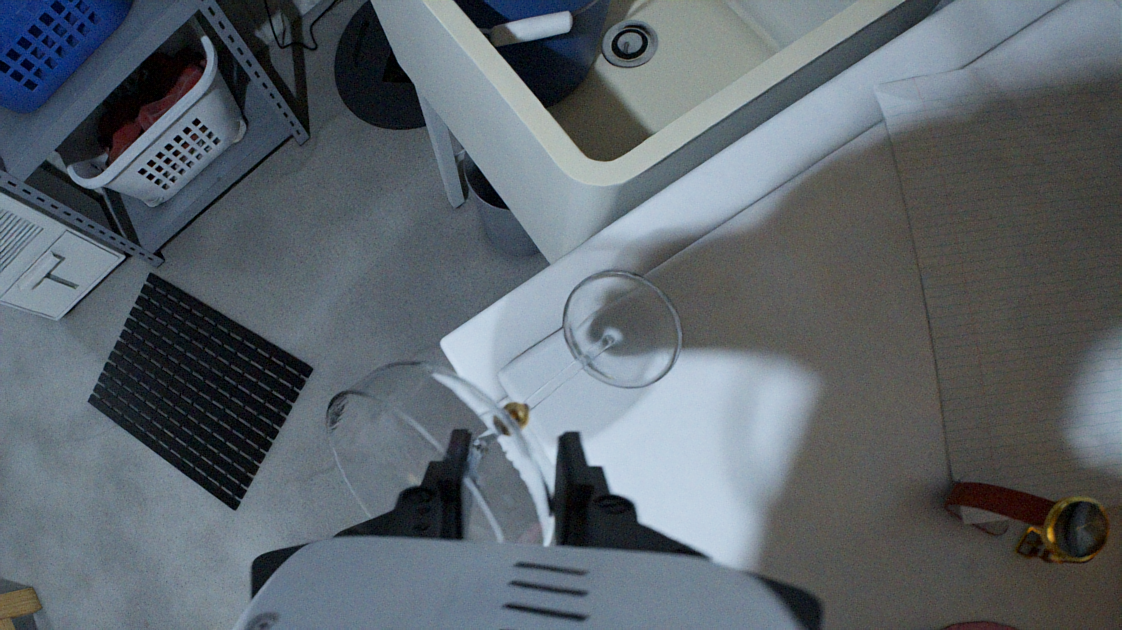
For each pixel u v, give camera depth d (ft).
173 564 4.980
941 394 0.881
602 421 1.055
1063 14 0.798
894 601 0.900
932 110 0.879
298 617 0.265
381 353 4.419
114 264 5.028
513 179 1.998
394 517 0.404
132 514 5.125
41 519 5.480
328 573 0.302
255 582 0.378
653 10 2.180
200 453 4.858
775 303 0.966
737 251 0.986
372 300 4.448
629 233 1.112
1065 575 0.812
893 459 0.905
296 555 0.329
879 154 0.911
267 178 4.754
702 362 1.003
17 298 4.700
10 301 4.682
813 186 0.946
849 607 0.922
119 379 5.143
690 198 1.078
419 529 0.384
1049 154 0.818
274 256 4.718
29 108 3.277
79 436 5.336
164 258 5.064
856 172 0.924
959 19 0.917
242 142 4.461
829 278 0.939
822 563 0.938
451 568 0.295
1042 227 0.825
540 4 1.645
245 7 4.348
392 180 4.413
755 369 0.976
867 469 0.918
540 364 1.090
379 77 4.433
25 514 5.551
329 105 4.591
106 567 5.215
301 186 4.654
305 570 0.309
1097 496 0.794
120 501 5.170
